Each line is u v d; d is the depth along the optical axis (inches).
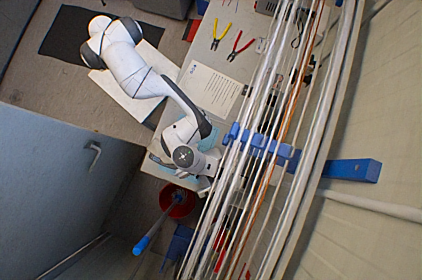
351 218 17.02
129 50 26.98
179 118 48.05
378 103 18.51
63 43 86.30
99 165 50.96
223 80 48.74
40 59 86.09
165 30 86.68
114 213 81.05
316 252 19.84
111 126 83.86
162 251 80.41
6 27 75.29
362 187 17.11
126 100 54.38
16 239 31.43
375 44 21.55
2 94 85.05
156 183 82.28
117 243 76.16
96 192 56.21
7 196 26.37
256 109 35.00
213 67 49.00
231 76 48.84
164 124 48.08
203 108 48.29
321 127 20.01
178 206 81.46
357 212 16.58
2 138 22.23
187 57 49.18
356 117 21.51
